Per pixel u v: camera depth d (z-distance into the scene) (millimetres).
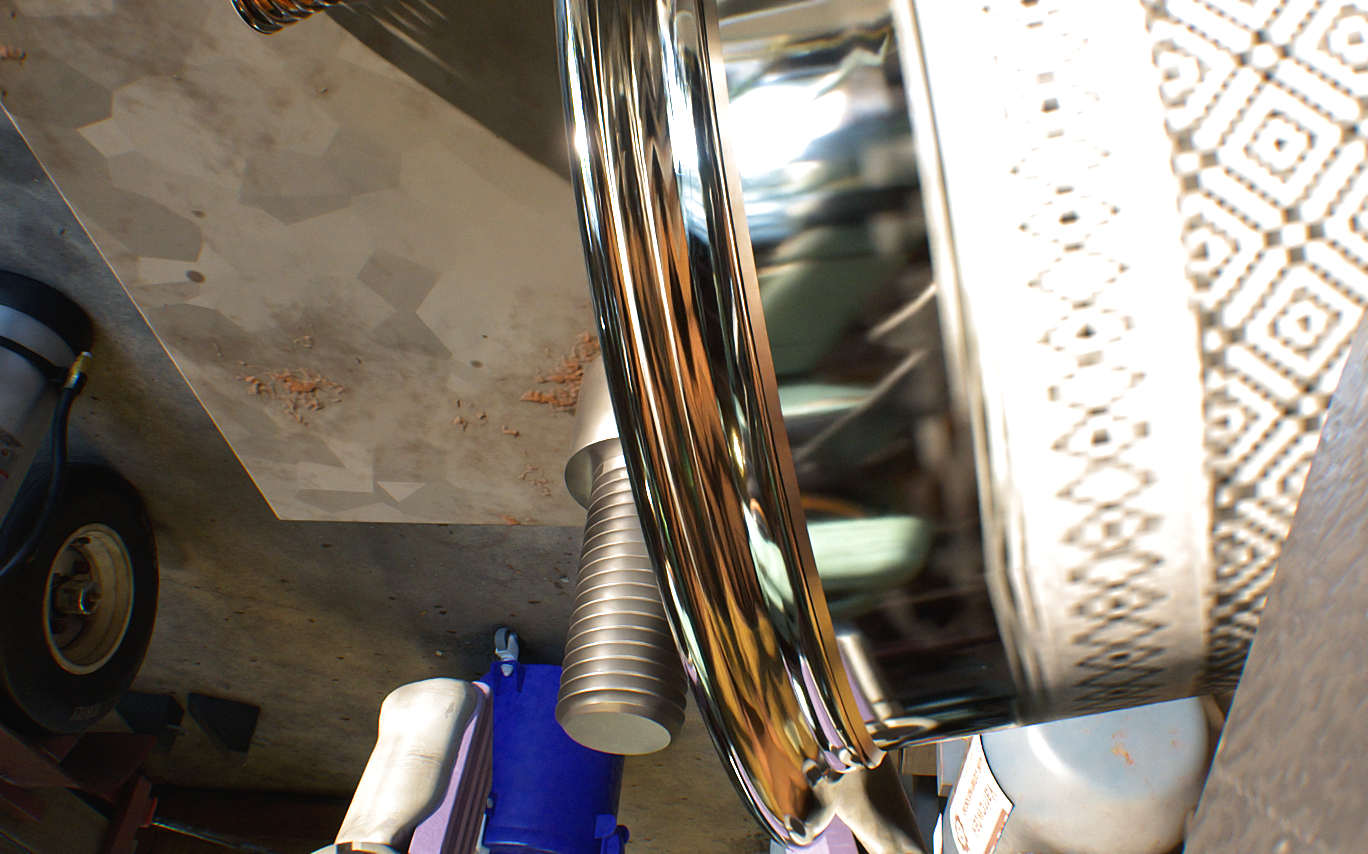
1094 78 81
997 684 99
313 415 246
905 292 83
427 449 252
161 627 2453
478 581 2189
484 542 2079
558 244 202
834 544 89
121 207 204
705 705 87
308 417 247
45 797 2015
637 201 81
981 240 82
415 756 143
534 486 259
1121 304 81
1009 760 1035
